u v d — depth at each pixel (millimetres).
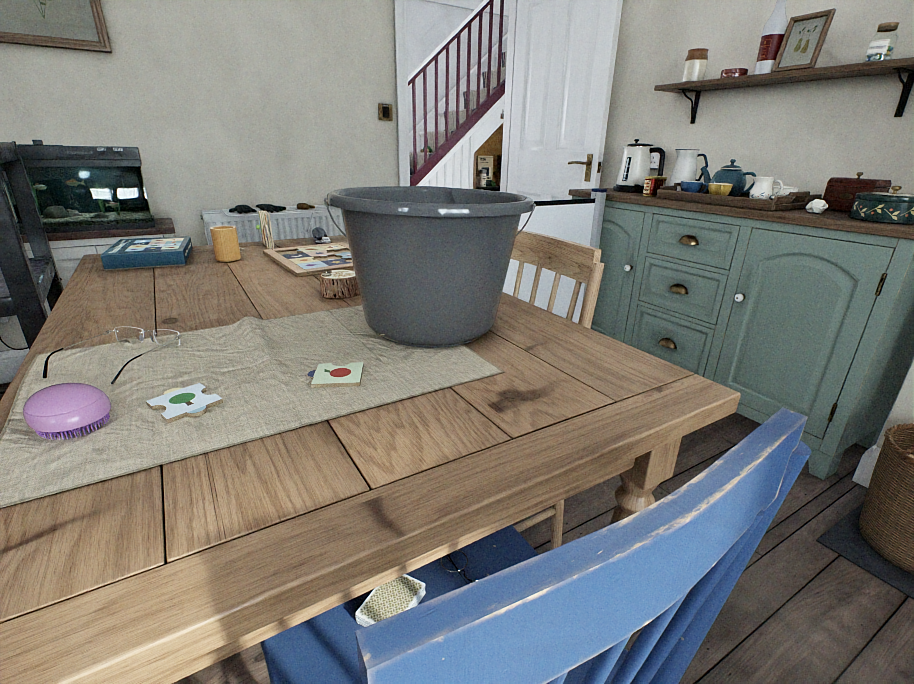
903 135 1658
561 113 2801
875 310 1452
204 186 2383
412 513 443
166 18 2092
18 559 387
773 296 1697
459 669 214
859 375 1518
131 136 2167
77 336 827
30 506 443
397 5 2546
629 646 1096
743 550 428
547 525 1444
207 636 345
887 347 1524
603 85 2511
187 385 664
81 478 478
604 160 2775
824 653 1089
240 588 365
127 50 2061
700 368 1994
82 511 438
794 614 1180
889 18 1633
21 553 393
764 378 1779
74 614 343
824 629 1144
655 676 546
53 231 1893
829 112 1824
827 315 1565
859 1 1691
